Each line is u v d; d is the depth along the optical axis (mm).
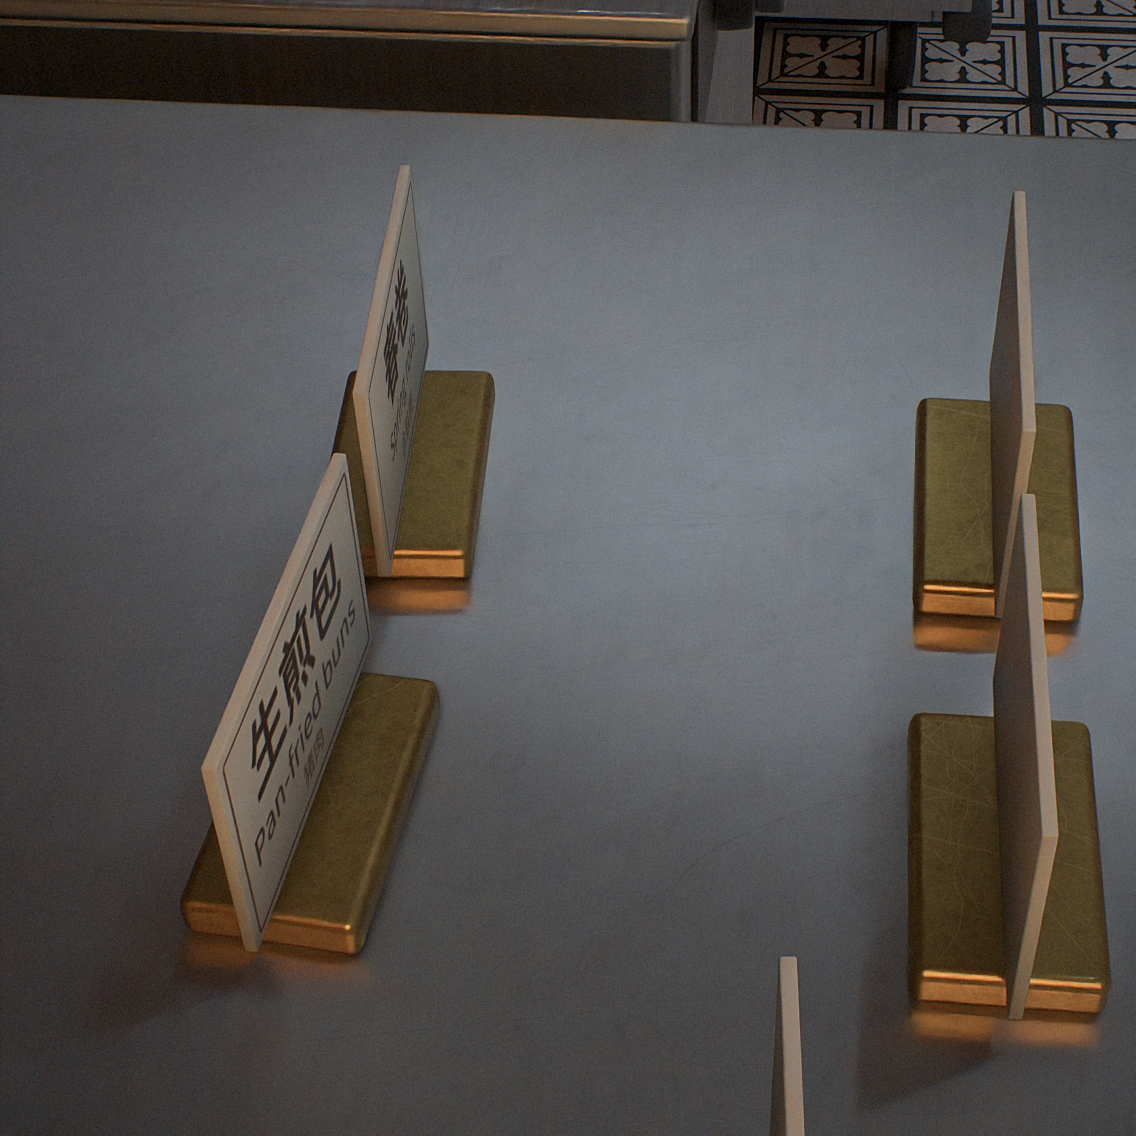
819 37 2346
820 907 448
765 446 556
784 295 602
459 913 451
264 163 661
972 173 643
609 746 483
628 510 540
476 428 549
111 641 513
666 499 542
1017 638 430
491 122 673
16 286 619
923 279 605
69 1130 416
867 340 586
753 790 472
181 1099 421
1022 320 480
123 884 460
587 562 527
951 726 469
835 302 599
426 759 482
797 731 484
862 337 587
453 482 534
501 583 522
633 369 581
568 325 596
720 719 488
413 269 542
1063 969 422
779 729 485
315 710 454
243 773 409
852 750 479
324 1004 435
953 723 470
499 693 496
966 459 533
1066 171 642
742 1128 411
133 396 581
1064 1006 424
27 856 466
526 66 701
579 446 559
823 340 587
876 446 554
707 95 794
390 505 509
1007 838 429
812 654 501
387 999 436
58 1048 430
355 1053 427
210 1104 419
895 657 500
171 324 603
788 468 549
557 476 550
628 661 502
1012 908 414
